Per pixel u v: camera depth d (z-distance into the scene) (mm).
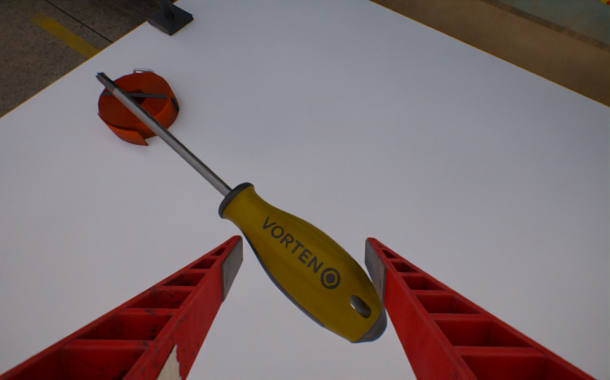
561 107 483
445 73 510
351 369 314
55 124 443
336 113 466
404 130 454
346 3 590
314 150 434
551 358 69
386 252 141
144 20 1721
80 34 1655
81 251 361
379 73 507
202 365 312
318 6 583
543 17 541
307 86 489
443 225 388
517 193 411
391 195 405
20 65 1541
